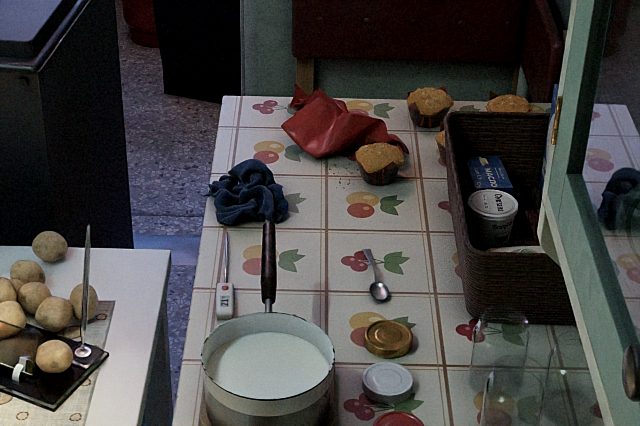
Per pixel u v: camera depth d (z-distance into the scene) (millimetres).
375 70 2658
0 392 1533
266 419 1413
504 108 2116
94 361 1570
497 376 1597
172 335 2821
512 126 1942
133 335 1636
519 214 1917
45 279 1704
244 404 1405
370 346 1626
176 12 3606
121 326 1651
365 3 2502
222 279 1763
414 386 1576
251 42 2720
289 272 1781
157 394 1905
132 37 4131
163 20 3642
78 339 1625
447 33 2539
